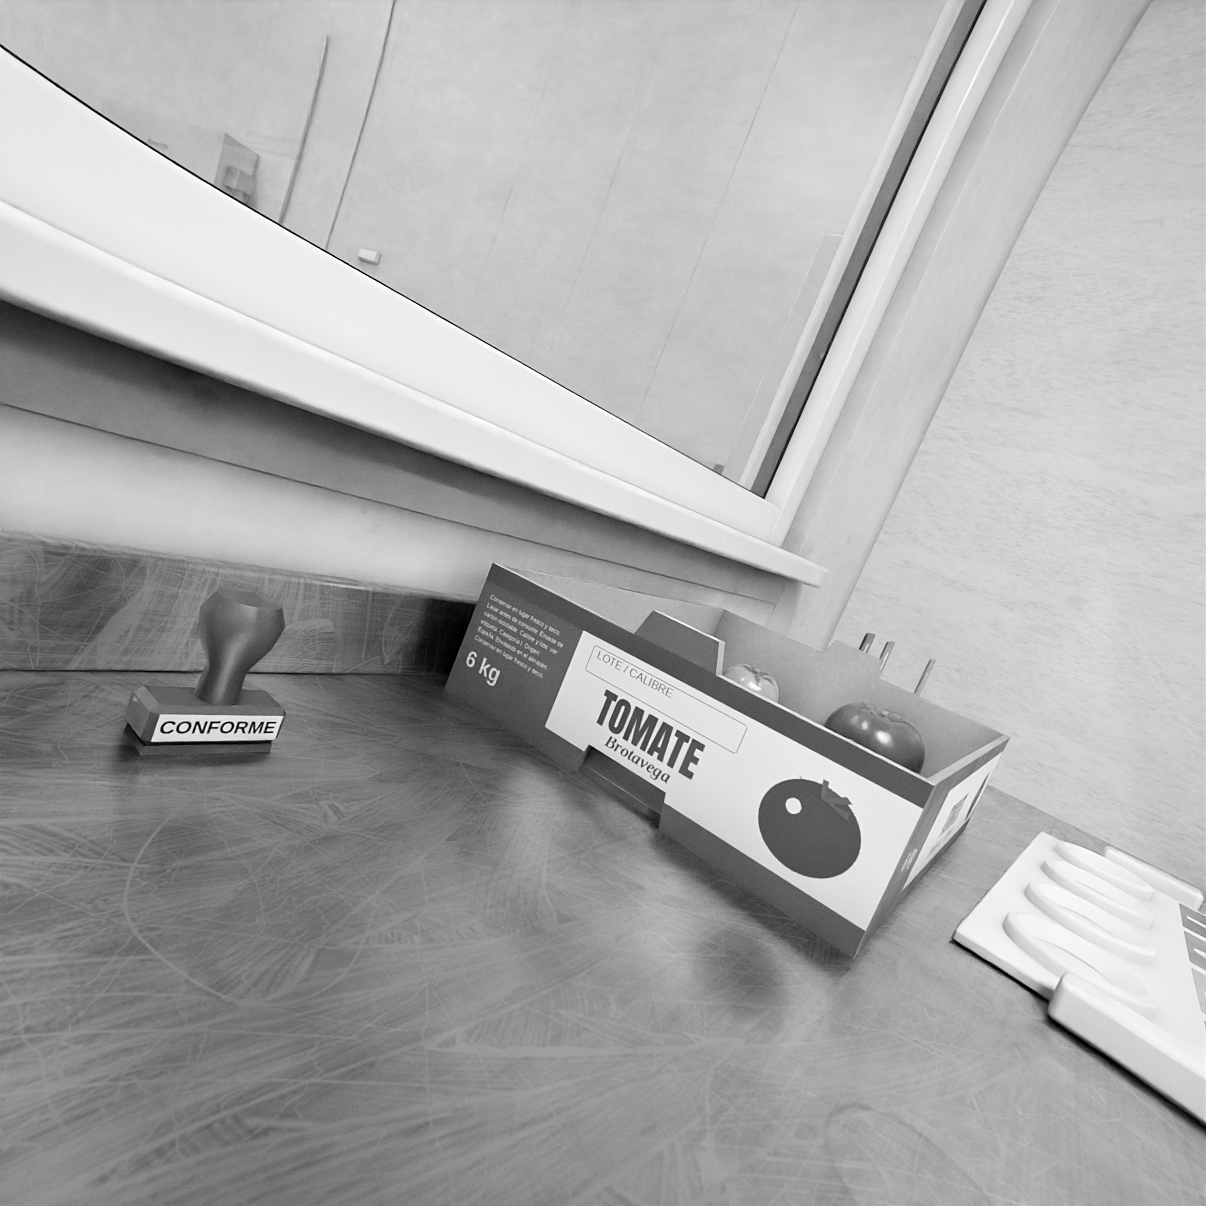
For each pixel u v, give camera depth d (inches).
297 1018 8.78
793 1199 9.17
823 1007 13.19
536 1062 9.49
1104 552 44.62
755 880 16.42
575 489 22.13
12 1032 7.75
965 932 18.07
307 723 16.05
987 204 42.38
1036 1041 15.18
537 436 23.88
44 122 12.97
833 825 15.69
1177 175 45.09
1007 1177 11.24
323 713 16.82
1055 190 47.80
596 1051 10.07
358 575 19.41
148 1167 7.01
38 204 13.15
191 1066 7.85
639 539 28.69
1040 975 17.43
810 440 39.83
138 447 14.44
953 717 28.87
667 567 31.15
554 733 19.34
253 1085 7.87
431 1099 8.44
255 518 16.73
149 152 13.91
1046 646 45.67
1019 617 46.52
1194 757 41.94
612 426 26.56
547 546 24.75
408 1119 8.12
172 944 9.16
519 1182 7.95
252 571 16.49
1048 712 45.34
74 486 13.93
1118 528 44.40
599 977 11.56
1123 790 43.28
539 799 16.72
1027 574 46.50
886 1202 9.78
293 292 16.51
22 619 13.57
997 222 44.67
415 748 16.84
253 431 15.88
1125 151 46.37
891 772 15.20
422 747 17.03
